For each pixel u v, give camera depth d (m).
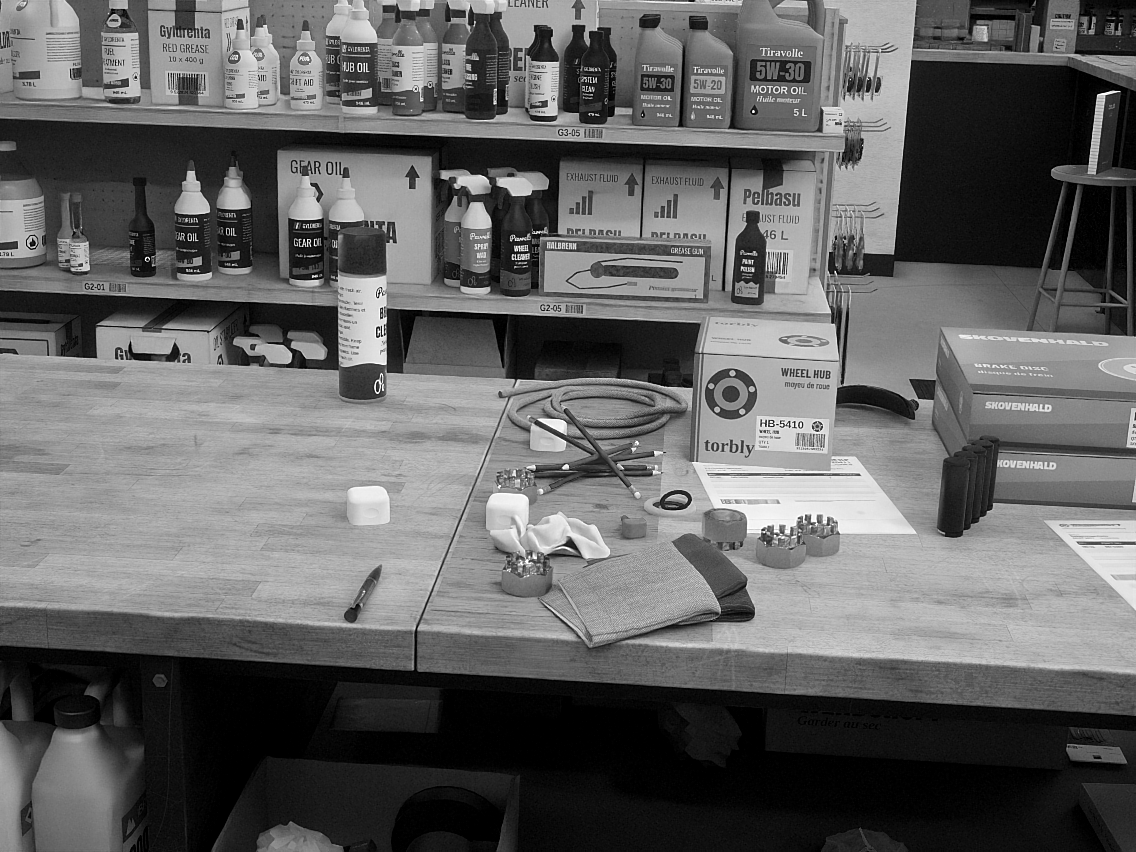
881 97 7.090
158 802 1.655
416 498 1.923
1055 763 2.210
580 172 3.955
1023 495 1.963
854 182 7.201
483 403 2.311
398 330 4.342
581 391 2.346
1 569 1.679
